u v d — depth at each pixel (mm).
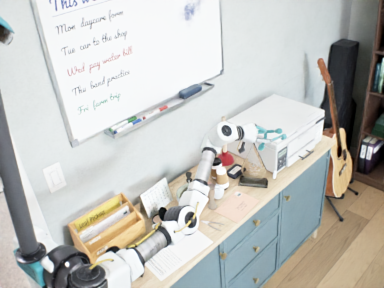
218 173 1849
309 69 2669
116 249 1477
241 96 2200
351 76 2831
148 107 1701
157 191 1786
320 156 2104
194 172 2033
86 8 1337
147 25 1549
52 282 1038
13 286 2473
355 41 2745
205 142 1461
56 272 1042
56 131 1432
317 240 2613
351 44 2696
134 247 1156
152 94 1693
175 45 1692
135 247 1155
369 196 2936
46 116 1382
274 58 2310
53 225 1566
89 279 995
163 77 1705
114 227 1609
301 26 2406
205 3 1736
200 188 1369
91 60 1422
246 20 2002
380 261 2411
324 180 2334
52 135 1426
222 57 1941
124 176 1757
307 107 2121
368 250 2498
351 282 2304
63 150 1481
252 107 2174
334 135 2593
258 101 2345
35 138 1380
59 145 1461
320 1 2471
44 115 1376
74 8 1306
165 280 1467
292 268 2436
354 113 3131
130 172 1775
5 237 2873
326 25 2633
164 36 1631
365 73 2974
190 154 2047
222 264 1749
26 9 1201
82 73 1414
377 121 2765
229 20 1908
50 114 1391
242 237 1817
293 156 1991
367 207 2838
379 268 2366
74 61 1375
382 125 2726
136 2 1475
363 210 2815
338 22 2747
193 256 1553
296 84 2610
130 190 1815
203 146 1460
